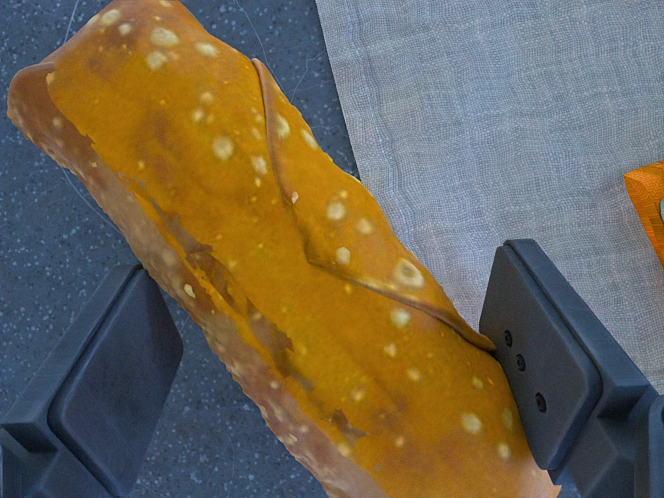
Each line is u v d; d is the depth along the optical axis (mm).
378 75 119
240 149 78
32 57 129
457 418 75
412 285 79
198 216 79
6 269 130
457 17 117
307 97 122
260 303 78
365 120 119
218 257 79
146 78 80
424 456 76
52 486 58
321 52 121
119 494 72
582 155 114
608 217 114
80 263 128
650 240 112
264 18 123
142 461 79
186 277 80
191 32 84
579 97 114
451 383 76
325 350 77
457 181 117
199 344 125
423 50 118
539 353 71
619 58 113
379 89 119
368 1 119
